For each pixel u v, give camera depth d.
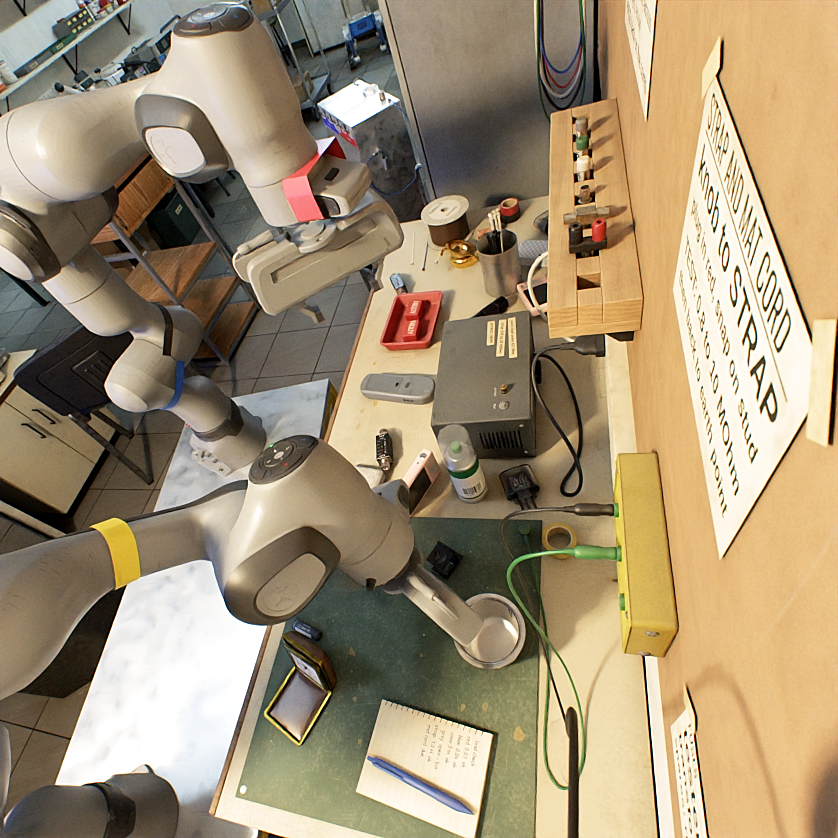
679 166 0.245
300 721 0.665
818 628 0.112
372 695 0.659
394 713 0.630
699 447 0.219
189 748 0.884
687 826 0.260
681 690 0.274
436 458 0.852
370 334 1.097
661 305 0.308
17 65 3.217
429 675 0.652
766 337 0.135
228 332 2.824
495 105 1.187
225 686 0.931
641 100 0.363
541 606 0.655
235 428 1.183
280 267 0.587
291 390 1.362
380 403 0.967
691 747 0.245
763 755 0.148
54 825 0.645
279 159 0.486
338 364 2.470
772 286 0.130
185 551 0.521
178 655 0.999
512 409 0.724
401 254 1.240
